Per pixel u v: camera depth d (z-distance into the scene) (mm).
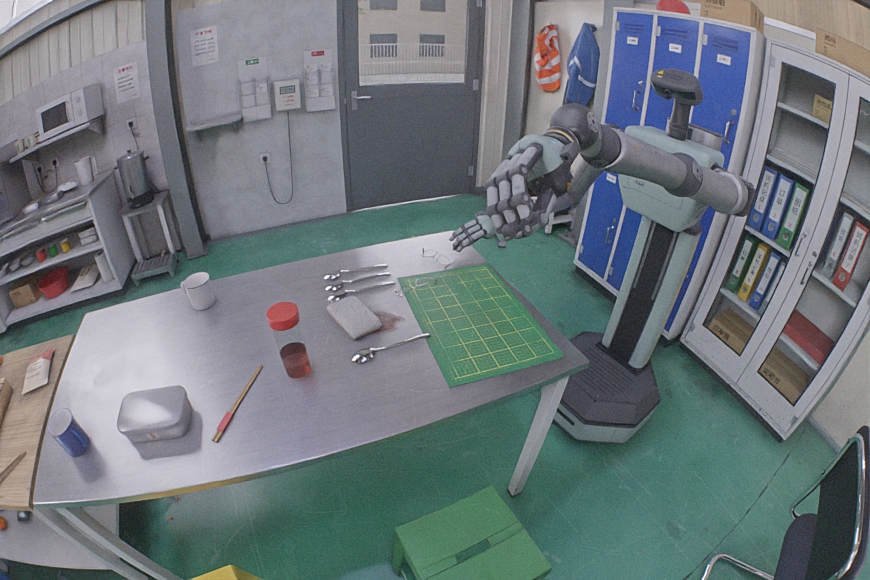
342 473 1402
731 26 1057
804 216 1117
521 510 1282
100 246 2031
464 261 1264
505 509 872
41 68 1464
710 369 1805
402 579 1062
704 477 1304
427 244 1353
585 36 2303
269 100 2566
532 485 1369
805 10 866
